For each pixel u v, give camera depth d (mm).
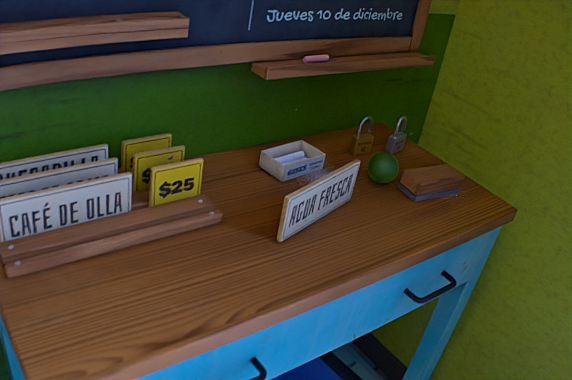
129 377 570
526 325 1207
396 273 812
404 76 1198
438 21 1168
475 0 1142
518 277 1203
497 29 1116
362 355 1697
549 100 1056
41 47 641
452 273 968
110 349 576
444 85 1265
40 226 692
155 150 803
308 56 927
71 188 692
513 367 1256
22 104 728
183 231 771
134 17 714
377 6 1001
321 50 965
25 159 727
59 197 688
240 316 652
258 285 705
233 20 836
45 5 652
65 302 621
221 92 928
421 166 1069
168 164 775
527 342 1212
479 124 1209
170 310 641
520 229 1176
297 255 770
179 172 788
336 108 1121
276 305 678
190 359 632
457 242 889
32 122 751
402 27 1072
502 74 1132
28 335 568
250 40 875
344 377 1326
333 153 1053
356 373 1351
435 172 972
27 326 579
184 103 895
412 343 1529
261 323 665
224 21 827
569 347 1121
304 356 795
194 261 724
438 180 951
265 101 998
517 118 1127
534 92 1080
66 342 572
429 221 901
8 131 735
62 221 709
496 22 1113
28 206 666
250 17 851
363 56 1024
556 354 1151
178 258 724
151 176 764
